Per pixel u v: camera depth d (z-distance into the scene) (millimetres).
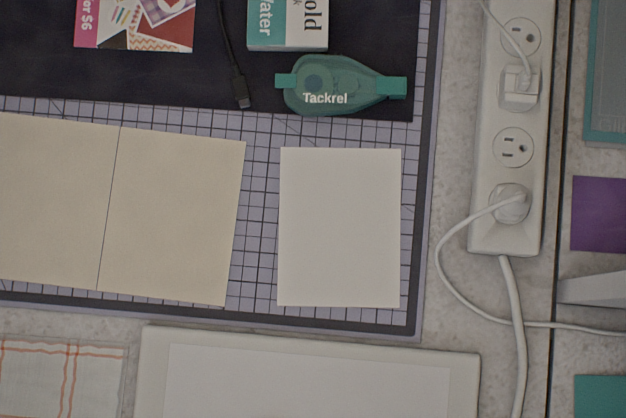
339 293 862
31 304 864
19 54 887
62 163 877
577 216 869
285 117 880
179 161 876
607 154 876
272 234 869
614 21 887
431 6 890
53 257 868
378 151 875
